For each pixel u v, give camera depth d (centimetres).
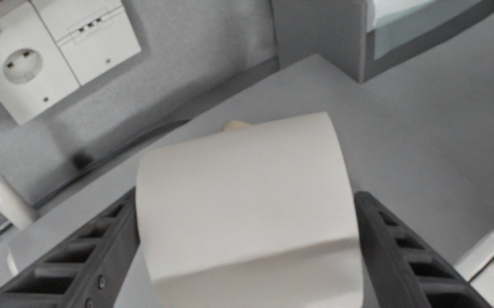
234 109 35.6
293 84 35.0
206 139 13.1
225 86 54.2
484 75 33.2
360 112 32.1
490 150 30.6
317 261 11.2
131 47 39.9
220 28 46.9
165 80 50.5
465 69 34.1
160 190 12.4
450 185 27.7
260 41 51.2
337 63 38.1
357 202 12.3
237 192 11.5
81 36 36.3
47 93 40.0
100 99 48.5
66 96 45.9
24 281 9.9
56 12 32.9
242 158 11.7
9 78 37.5
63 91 40.7
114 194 35.9
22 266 36.1
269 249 11.5
